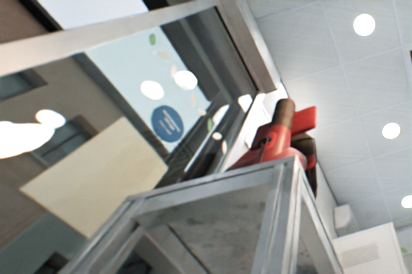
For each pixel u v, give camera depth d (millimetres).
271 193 399
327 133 2944
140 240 448
